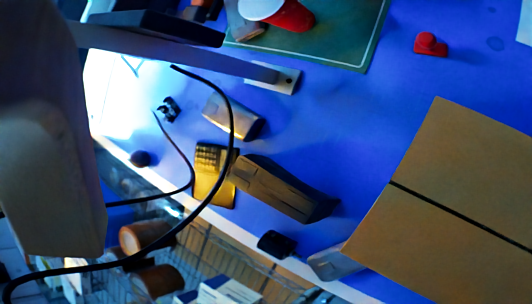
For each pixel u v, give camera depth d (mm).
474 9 313
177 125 658
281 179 433
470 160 220
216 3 563
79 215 123
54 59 72
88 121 129
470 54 328
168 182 685
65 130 96
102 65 884
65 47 80
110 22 264
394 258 258
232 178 483
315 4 457
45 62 65
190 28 267
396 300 388
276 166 472
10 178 101
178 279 993
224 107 538
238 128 521
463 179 224
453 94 349
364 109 426
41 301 204
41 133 86
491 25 302
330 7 442
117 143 818
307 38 470
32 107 64
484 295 199
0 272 200
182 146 650
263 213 532
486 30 309
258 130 528
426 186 244
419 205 247
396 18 385
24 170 101
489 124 209
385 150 409
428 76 368
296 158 493
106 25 270
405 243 253
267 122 523
